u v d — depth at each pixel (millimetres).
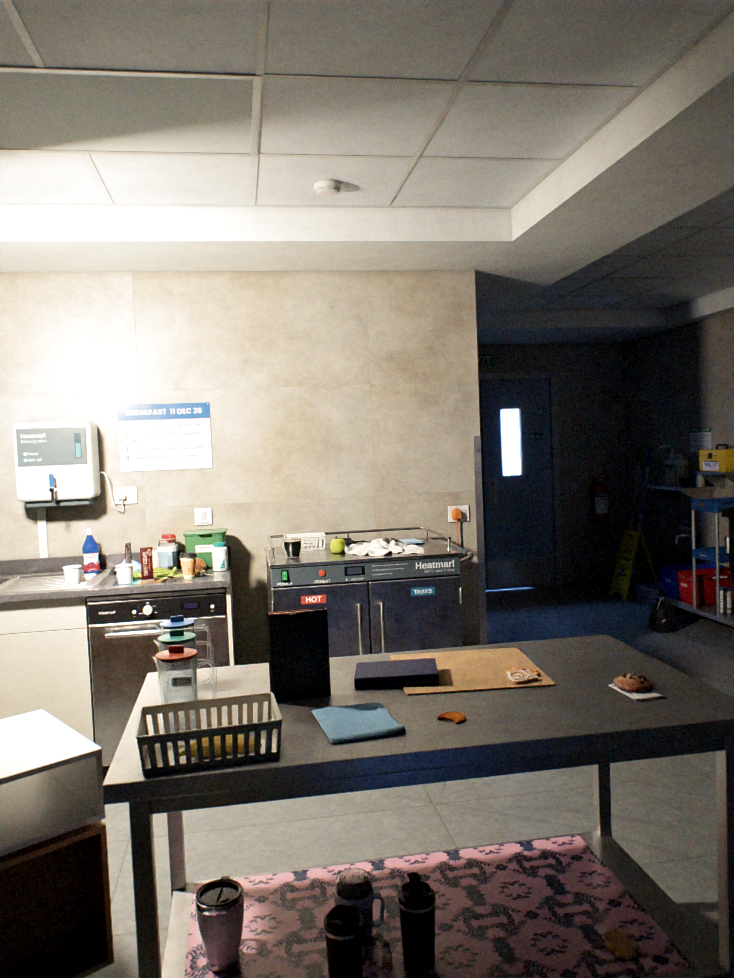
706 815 2951
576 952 1821
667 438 6960
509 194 3389
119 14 1885
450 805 3118
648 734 1627
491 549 7527
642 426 7379
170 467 3955
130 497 3923
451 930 1923
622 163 2631
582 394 7595
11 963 2007
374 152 2839
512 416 9607
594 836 2348
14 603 3316
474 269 4157
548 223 3327
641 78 2336
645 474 7367
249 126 2560
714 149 2536
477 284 4557
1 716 3328
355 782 1581
